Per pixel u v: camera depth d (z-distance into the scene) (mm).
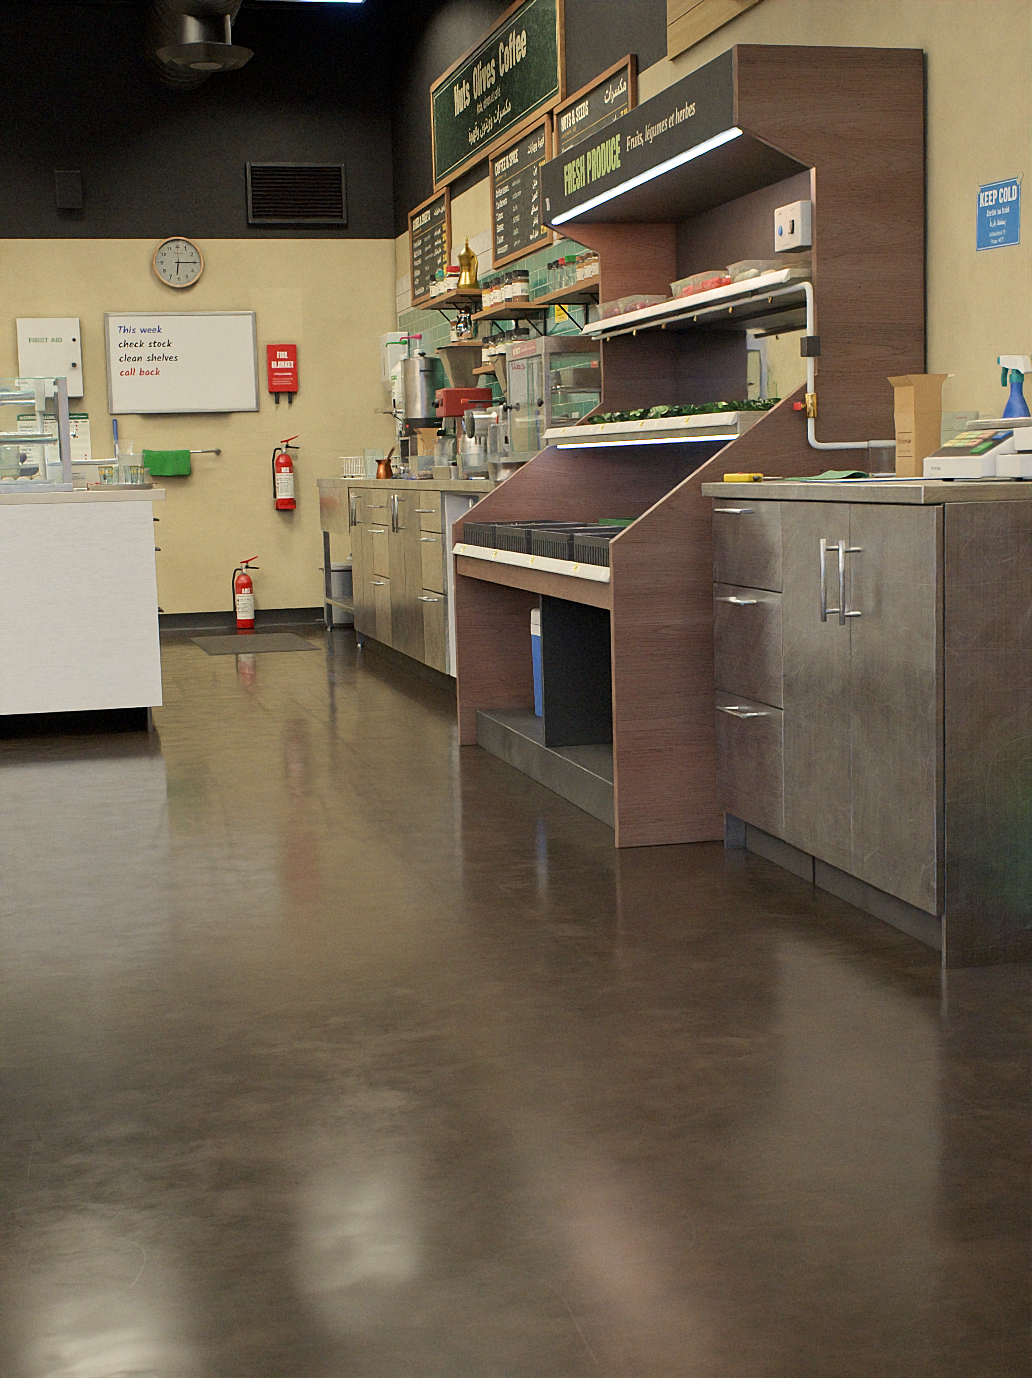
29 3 11103
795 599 4120
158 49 10210
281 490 11633
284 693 8219
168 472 11496
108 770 6217
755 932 3869
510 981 3553
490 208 9163
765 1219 2413
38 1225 2458
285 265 11611
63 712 7771
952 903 3543
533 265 8506
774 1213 2431
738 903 4124
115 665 7021
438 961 3711
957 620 3484
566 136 7850
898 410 4355
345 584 11502
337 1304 2202
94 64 11225
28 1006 3475
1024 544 3500
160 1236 2412
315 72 11531
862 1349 2056
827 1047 3106
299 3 11217
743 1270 2263
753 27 5825
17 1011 3444
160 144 11362
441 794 5591
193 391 11550
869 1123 2748
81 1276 2298
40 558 6916
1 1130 2819
